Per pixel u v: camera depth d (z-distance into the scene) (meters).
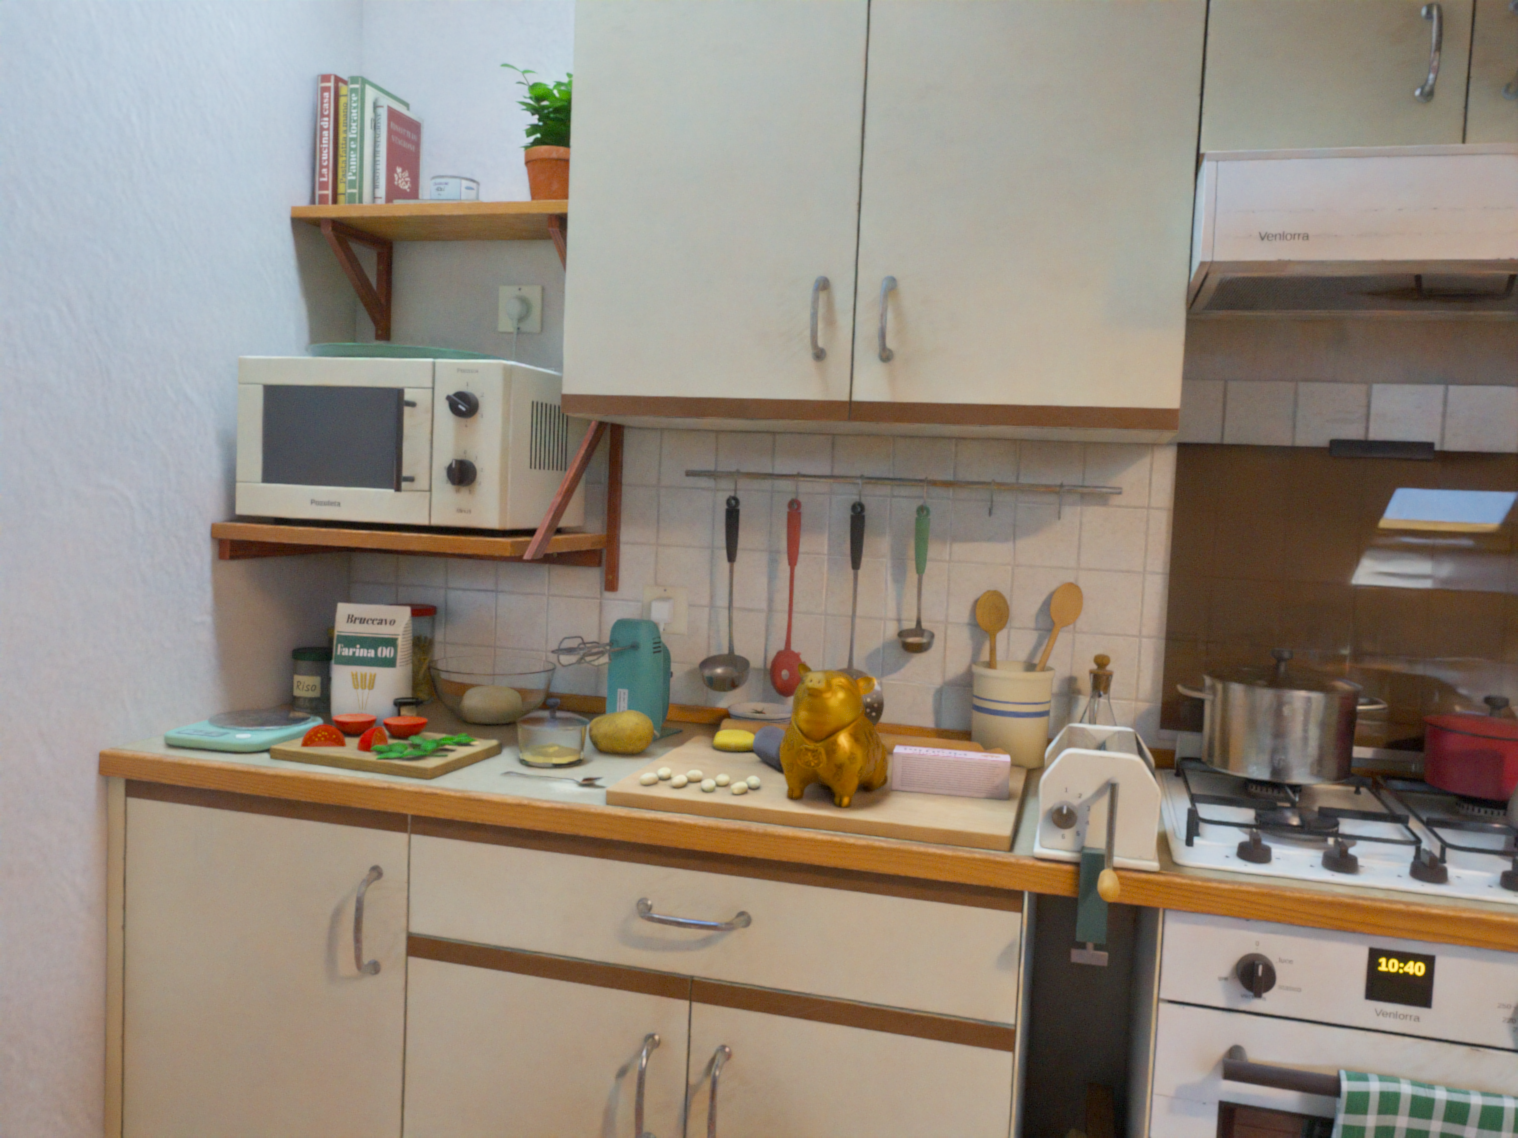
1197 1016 1.364
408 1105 1.637
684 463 2.093
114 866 1.744
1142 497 1.899
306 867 1.660
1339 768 1.645
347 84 2.040
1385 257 1.374
